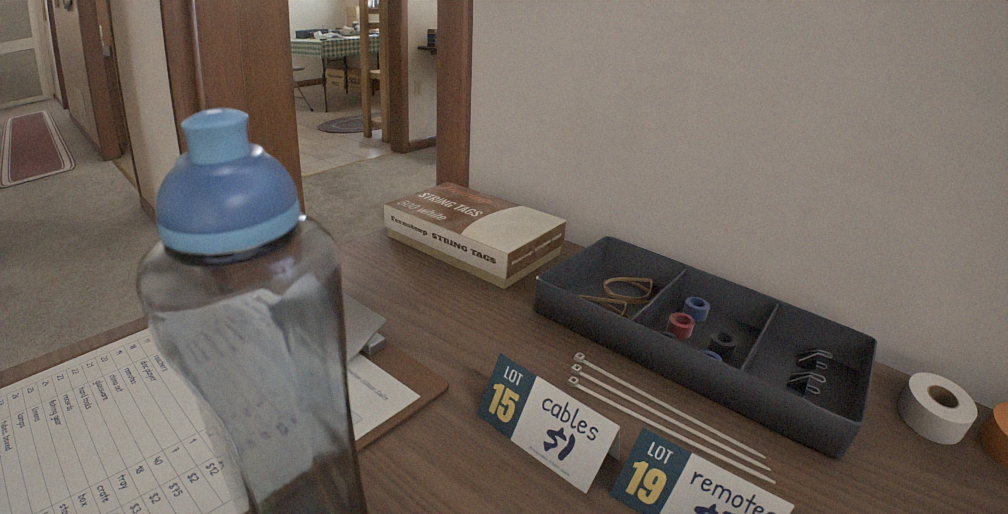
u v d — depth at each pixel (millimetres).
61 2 3861
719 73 401
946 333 303
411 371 356
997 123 244
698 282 430
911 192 307
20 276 1854
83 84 3551
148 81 1800
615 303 437
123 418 295
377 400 327
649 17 431
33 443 263
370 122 3847
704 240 458
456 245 492
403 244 552
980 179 263
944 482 222
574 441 269
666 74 438
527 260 478
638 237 513
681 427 300
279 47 1600
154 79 1721
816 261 380
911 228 312
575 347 385
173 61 1330
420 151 3533
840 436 252
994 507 194
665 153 464
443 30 610
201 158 125
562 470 272
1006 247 256
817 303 388
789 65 354
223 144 126
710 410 313
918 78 281
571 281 467
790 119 367
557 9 500
